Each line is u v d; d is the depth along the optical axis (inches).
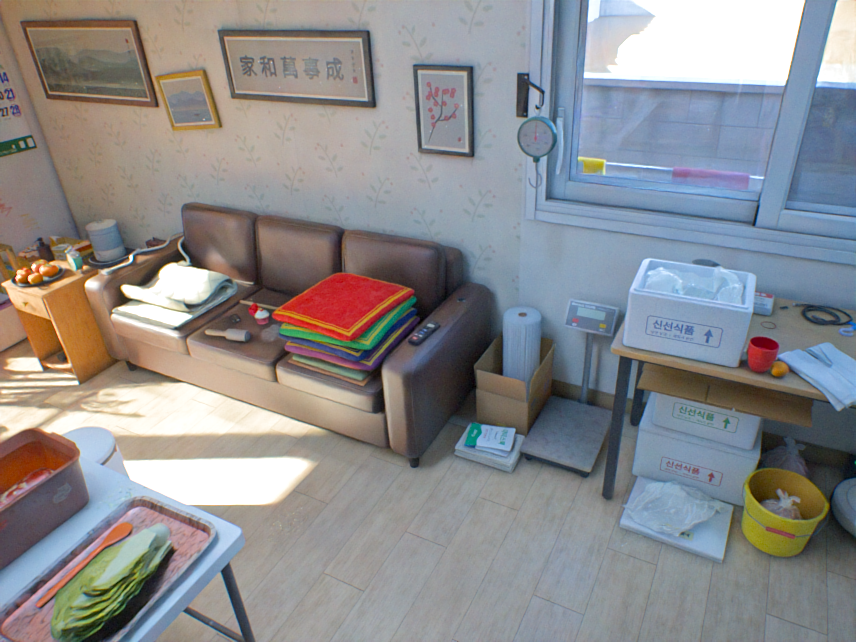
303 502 101.00
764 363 75.79
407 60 103.83
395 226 121.46
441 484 103.13
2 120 150.53
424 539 93.55
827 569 85.99
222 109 127.78
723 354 78.11
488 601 84.12
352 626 81.81
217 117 128.71
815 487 88.30
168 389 129.73
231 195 138.52
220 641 80.75
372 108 111.30
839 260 87.46
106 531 59.75
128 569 52.58
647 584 85.28
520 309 112.19
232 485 104.98
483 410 113.00
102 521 59.90
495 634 79.99
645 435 97.98
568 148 101.03
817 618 79.85
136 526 60.17
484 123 102.82
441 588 86.17
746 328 75.39
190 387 130.01
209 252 133.25
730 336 76.58
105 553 55.44
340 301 101.07
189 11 119.83
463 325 106.40
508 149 103.04
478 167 107.15
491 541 92.69
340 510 99.19
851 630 78.24
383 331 97.96
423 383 96.51
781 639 77.67
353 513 98.54
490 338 120.32
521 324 107.87
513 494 100.54
